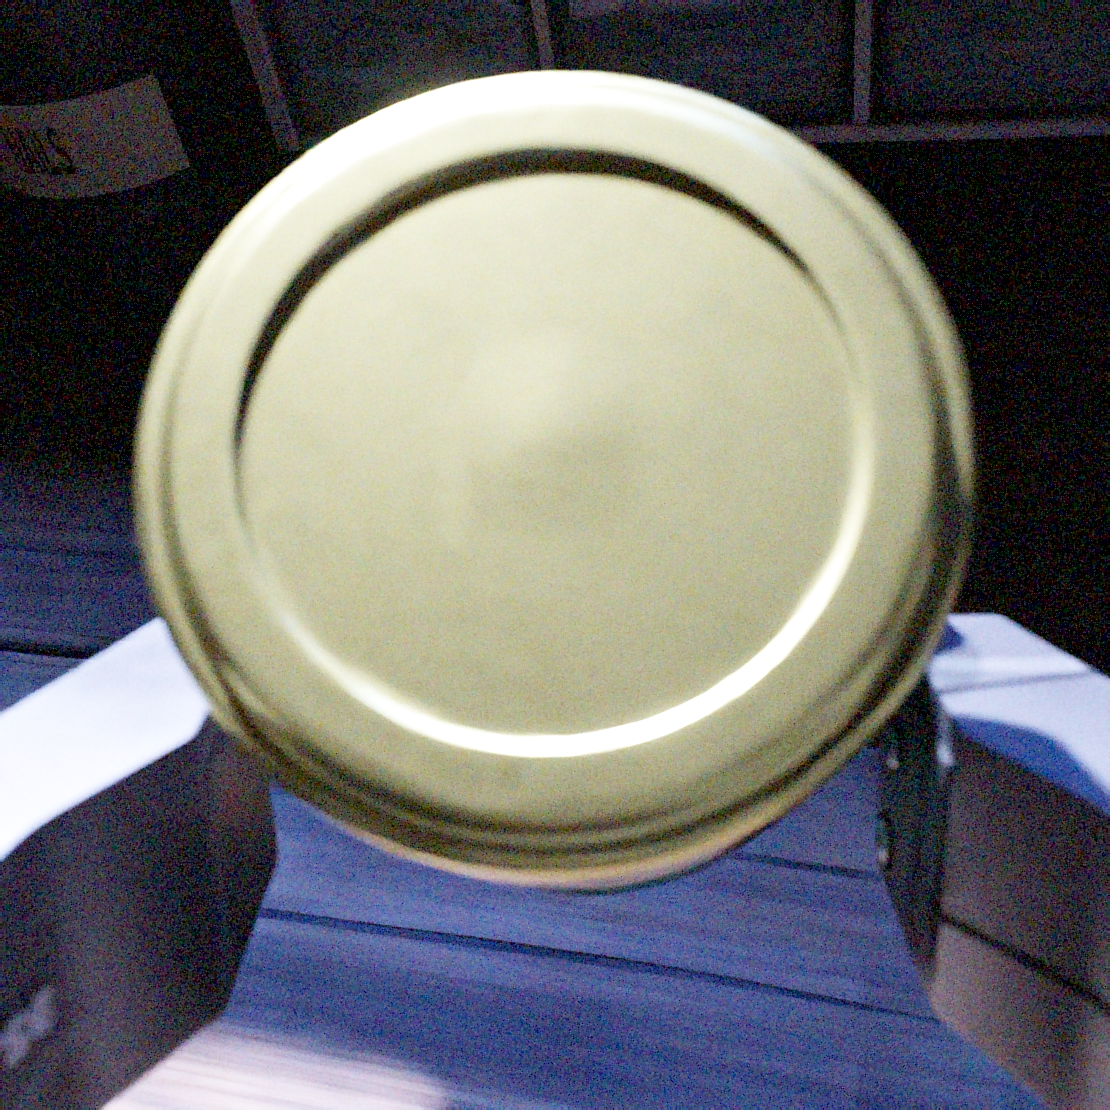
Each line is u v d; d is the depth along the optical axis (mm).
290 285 92
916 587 84
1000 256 446
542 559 86
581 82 96
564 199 93
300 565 87
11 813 88
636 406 88
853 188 93
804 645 82
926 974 107
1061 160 480
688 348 89
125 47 443
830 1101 261
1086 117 348
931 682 104
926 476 85
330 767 83
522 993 287
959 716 98
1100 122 347
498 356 90
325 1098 278
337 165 94
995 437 385
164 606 88
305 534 87
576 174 93
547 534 86
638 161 93
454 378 90
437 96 97
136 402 466
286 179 96
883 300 88
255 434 90
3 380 489
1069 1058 94
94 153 460
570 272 91
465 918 302
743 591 84
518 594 85
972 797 97
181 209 483
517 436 88
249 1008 295
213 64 472
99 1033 96
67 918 91
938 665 106
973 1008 101
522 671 84
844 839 301
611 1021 279
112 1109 284
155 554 89
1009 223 459
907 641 84
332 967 298
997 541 357
